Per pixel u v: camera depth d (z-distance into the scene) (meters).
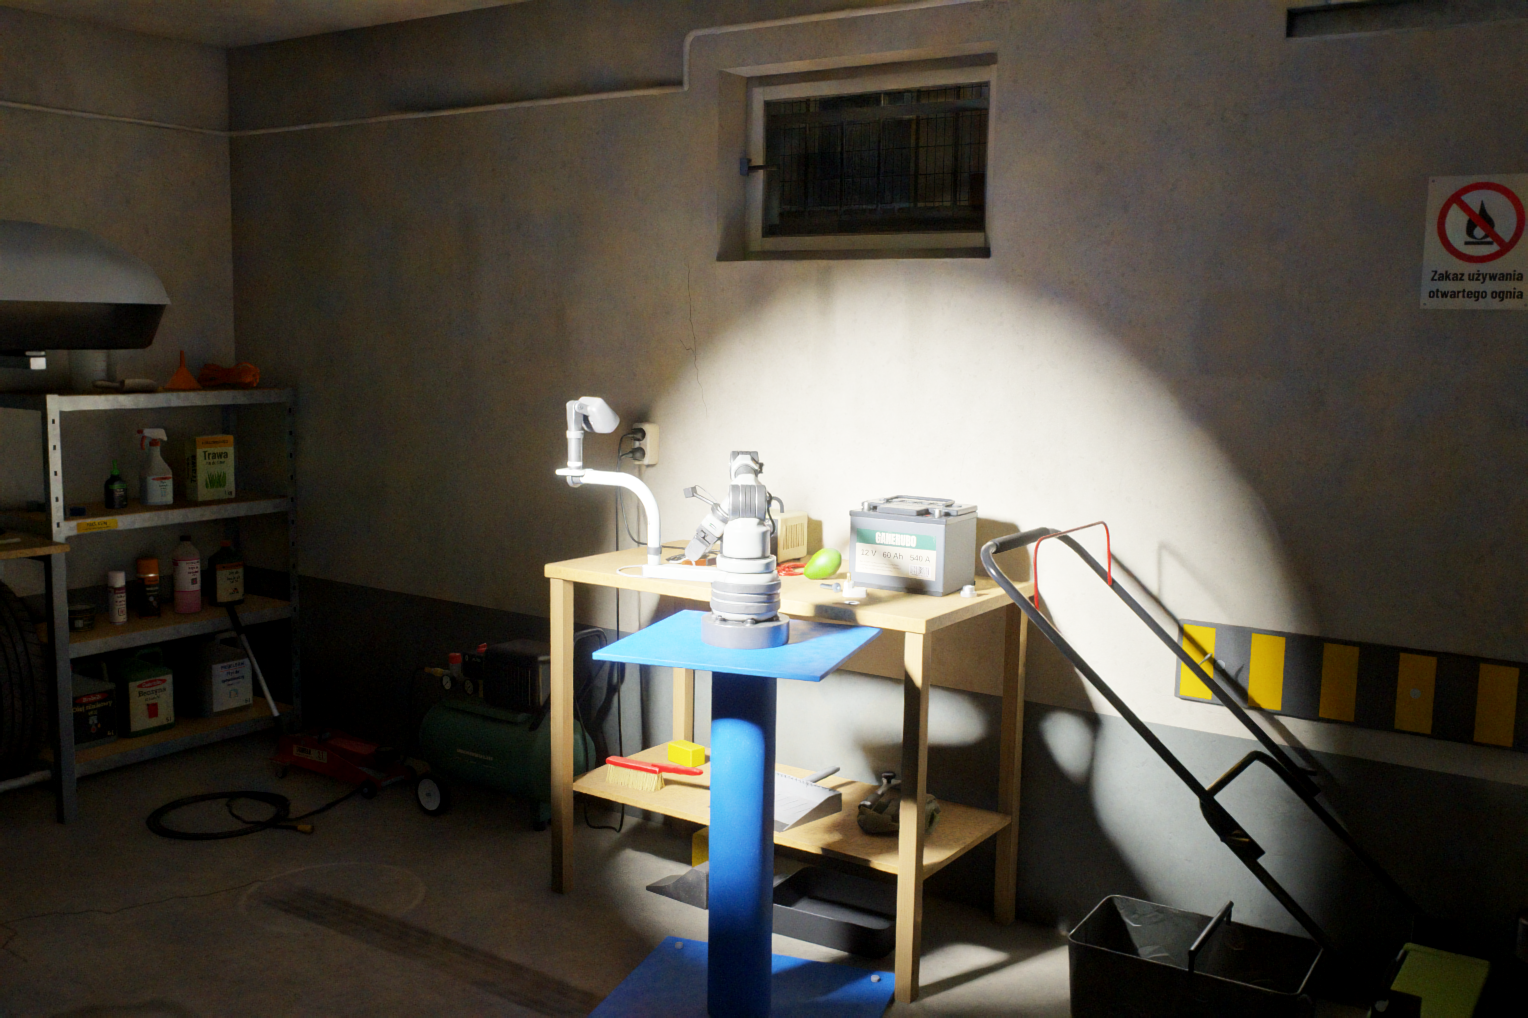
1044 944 3.317
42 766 4.272
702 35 3.735
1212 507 3.098
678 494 3.925
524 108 4.109
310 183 4.667
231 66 4.841
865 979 3.091
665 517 3.959
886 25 3.430
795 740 3.781
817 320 3.619
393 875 3.658
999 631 3.415
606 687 4.142
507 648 3.975
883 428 3.541
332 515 4.762
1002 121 3.286
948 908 3.514
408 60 4.357
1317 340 2.941
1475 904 2.870
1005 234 3.309
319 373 4.731
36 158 4.333
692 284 3.830
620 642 2.796
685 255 3.834
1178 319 3.100
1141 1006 2.809
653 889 3.575
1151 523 3.178
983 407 3.383
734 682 2.788
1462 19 2.325
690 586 3.222
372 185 4.500
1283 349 2.981
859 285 3.541
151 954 3.170
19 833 3.893
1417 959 2.714
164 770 4.467
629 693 4.094
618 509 3.863
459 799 4.254
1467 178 2.752
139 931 3.288
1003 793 3.391
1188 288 3.082
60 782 3.950
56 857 3.727
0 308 3.479
